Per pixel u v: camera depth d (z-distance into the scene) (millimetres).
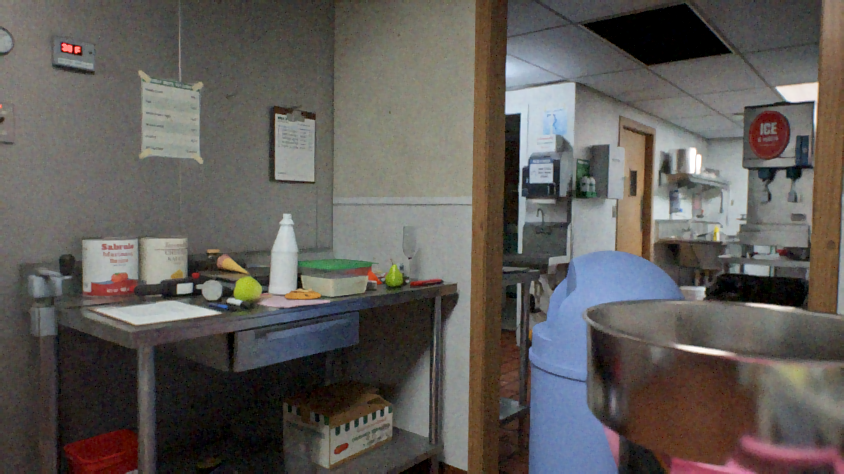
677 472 839
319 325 1666
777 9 2951
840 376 725
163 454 2128
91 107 1893
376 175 2547
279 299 1738
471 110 2219
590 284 1582
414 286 2104
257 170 2397
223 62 2257
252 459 2080
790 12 2991
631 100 5383
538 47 3685
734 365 760
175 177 2124
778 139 3850
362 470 2004
